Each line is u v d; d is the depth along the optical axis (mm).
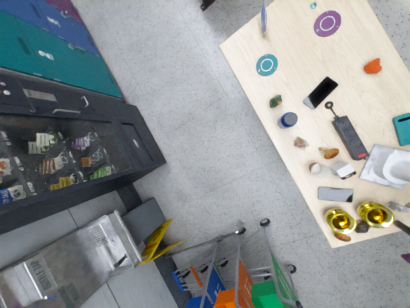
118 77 2320
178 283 2251
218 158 2047
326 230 937
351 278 1786
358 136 800
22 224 1260
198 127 2069
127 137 1783
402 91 760
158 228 2333
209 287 1531
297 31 848
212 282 1600
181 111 2107
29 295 1158
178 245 2414
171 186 2309
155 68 2132
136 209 2051
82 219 1731
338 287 1838
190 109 2067
